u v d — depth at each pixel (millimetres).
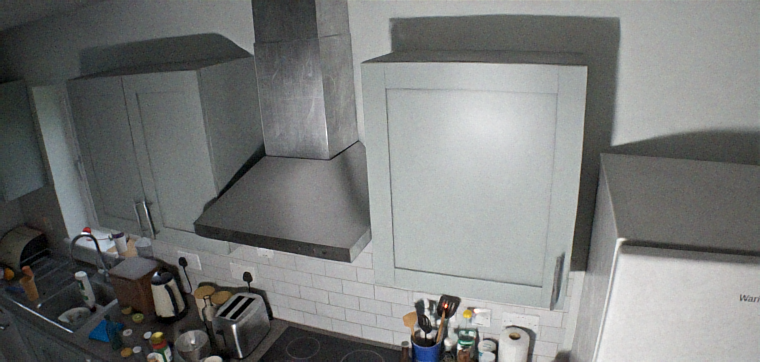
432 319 1883
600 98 1367
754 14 1097
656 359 853
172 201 1759
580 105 1088
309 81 1456
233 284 2267
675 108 1285
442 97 1223
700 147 1290
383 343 2016
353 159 1621
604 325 886
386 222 1410
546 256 1255
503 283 1334
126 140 1738
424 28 1502
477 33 1444
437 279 1413
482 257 1339
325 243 1347
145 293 2236
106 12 2005
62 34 2183
